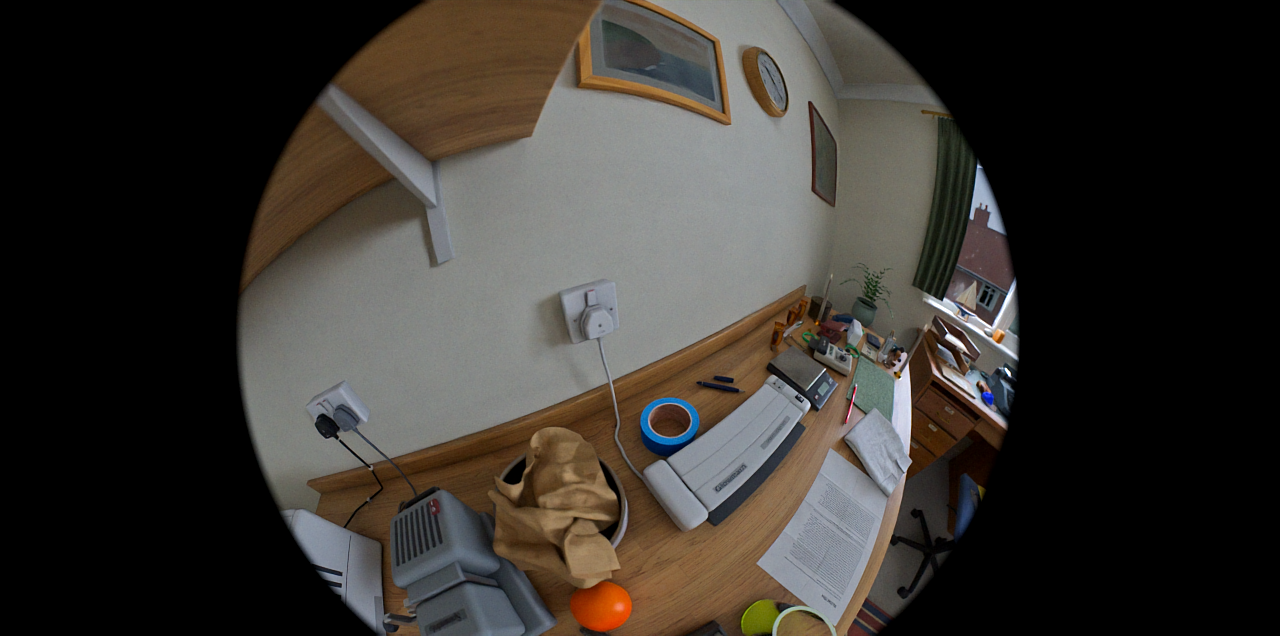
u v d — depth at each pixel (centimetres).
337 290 11.5
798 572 12.2
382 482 21.9
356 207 9.6
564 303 31.1
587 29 9.6
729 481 25.6
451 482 28.9
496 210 22.4
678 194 34.5
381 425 21.8
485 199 20.9
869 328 83.1
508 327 31.0
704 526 24.3
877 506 13.6
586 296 32.4
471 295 25.8
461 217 20.2
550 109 17.8
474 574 11.1
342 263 11.0
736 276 54.0
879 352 44.4
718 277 50.2
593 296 32.5
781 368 48.3
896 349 43.8
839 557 10.7
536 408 40.7
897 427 23.8
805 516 20.0
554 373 39.3
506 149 18.6
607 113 21.5
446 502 16.3
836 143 56.8
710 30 13.4
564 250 30.3
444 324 24.9
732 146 33.7
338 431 13.2
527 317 32.0
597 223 30.7
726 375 53.4
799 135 41.7
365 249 13.0
